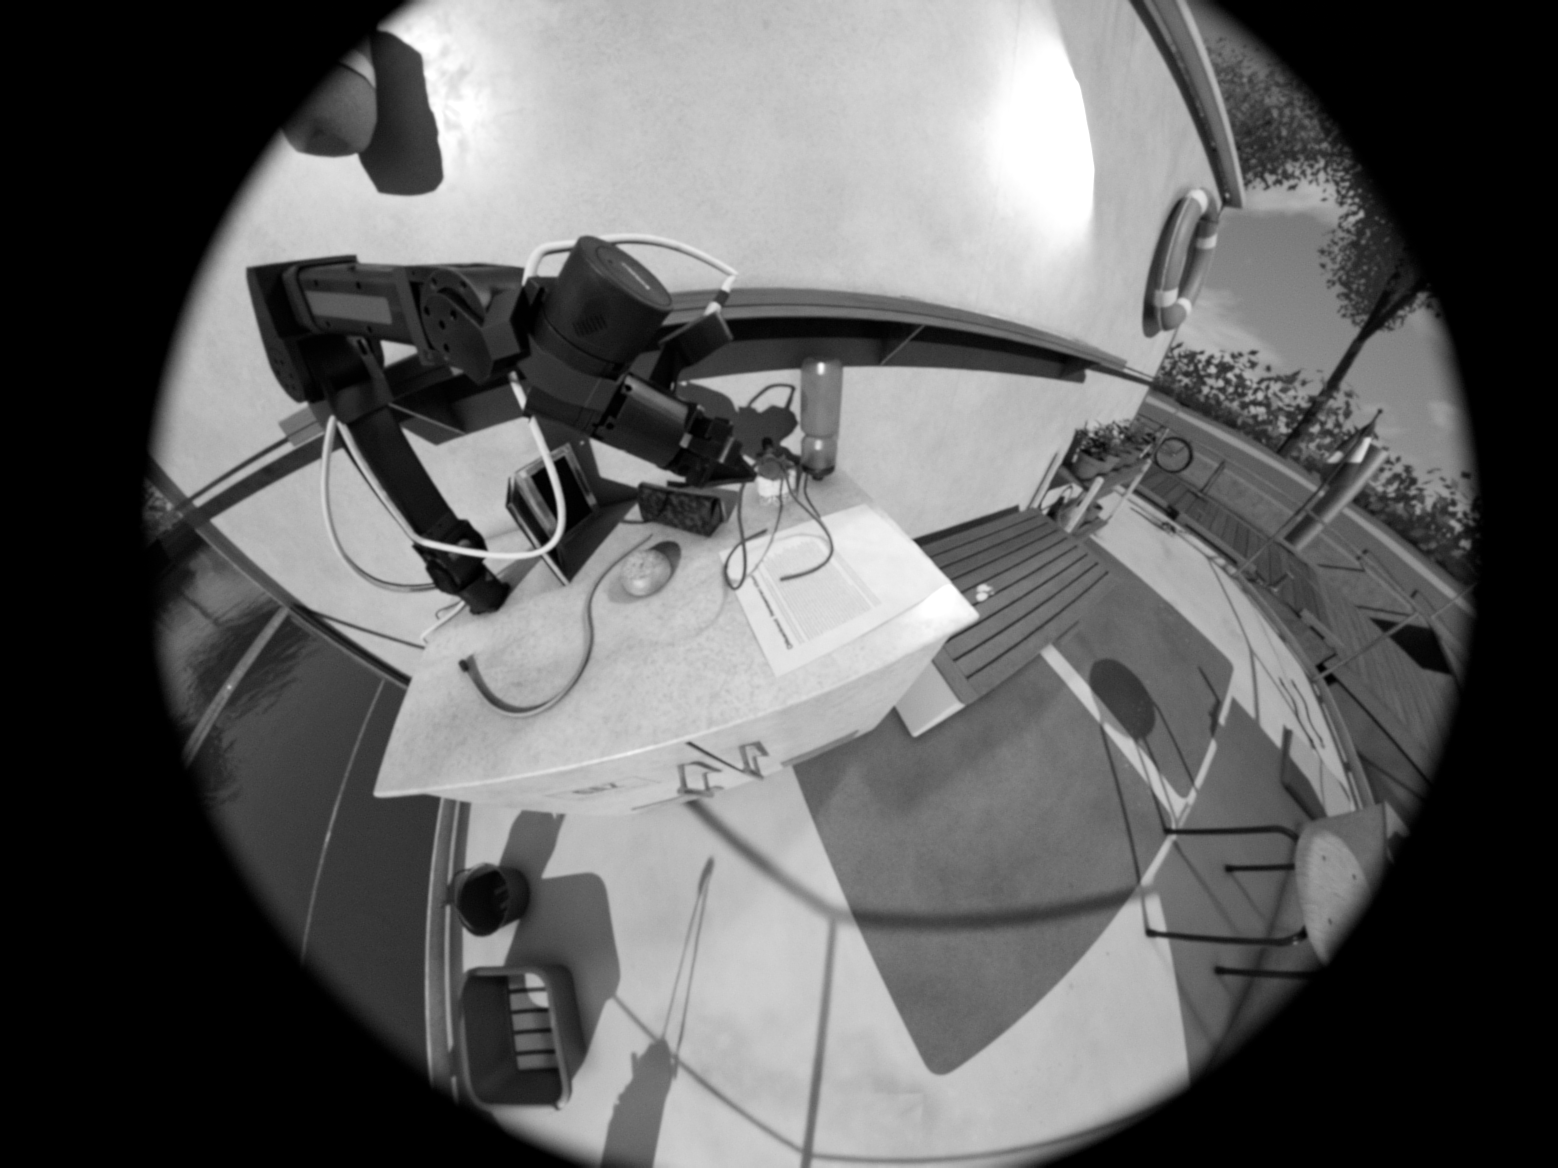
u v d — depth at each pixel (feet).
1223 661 2.850
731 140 0.795
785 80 0.654
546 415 0.471
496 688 0.810
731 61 0.546
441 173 0.408
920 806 2.236
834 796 2.338
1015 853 1.801
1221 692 2.495
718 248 1.114
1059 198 1.315
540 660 0.929
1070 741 2.519
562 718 0.785
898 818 2.168
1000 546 3.061
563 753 0.702
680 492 1.470
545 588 1.199
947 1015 0.894
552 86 0.396
